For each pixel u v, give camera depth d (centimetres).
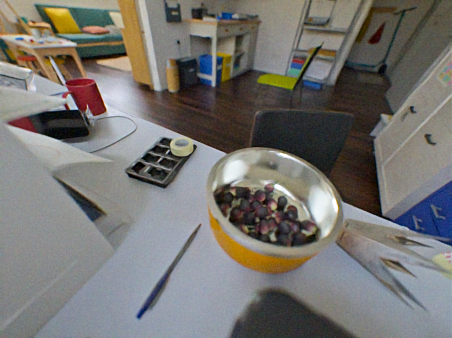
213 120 219.1
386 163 136.4
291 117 75.5
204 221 32.6
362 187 147.0
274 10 341.7
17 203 15.0
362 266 28.0
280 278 26.3
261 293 12.6
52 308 21.6
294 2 321.6
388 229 26.0
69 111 44.0
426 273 28.2
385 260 29.1
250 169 36.5
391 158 132.7
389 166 130.4
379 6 411.1
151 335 21.2
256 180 38.4
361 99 304.5
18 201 15.0
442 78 119.6
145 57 255.5
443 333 23.2
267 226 28.3
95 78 312.9
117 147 47.6
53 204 17.4
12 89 21.4
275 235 30.3
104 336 21.0
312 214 31.2
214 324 22.1
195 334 21.4
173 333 21.4
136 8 222.3
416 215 94.1
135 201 35.0
